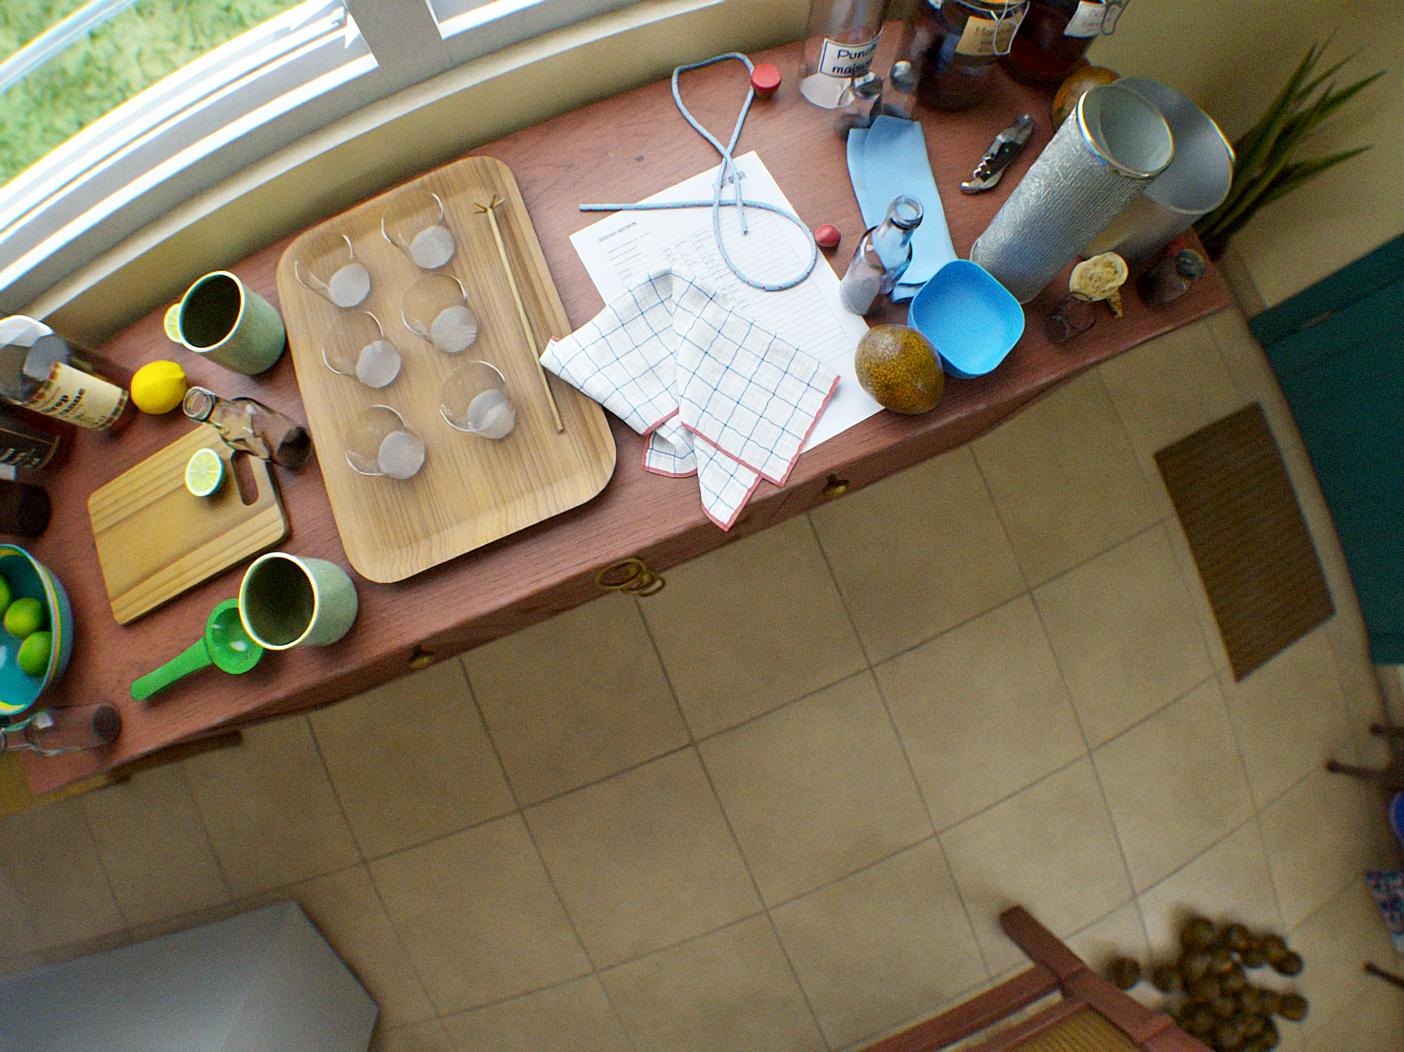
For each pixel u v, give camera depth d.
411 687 1.486
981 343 0.675
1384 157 1.043
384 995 1.389
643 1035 1.390
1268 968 1.403
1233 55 1.079
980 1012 1.143
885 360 0.599
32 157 1.675
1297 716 1.493
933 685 1.501
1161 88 0.580
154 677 0.600
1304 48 1.101
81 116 1.711
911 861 1.450
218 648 0.603
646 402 0.648
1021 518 1.550
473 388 0.666
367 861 1.435
